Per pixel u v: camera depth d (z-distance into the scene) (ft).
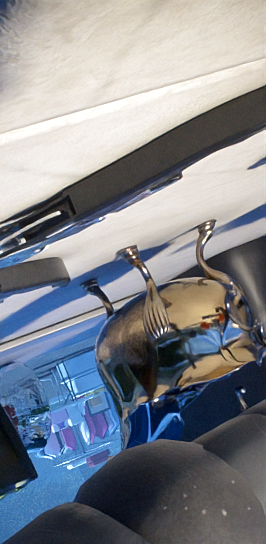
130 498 0.394
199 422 3.306
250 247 2.926
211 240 2.531
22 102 0.905
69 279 1.839
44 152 1.099
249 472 0.409
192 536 0.389
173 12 0.835
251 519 0.397
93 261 2.064
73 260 1.942
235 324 2.041
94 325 3.674
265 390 2.966
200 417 3.292
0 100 0.877
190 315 2.040
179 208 1.839
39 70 0.842
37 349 3.707
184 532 0.389
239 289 2.141
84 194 1.292
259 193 2.060
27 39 0.776
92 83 0.932
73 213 1.328
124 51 0.881
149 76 0.981
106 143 1.168
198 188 1.712
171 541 0.386
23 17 0.747
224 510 0.395
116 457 0.418
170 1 0.807
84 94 0.955
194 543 0.389
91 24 0.788
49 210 1.339
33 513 155.068
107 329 2.166
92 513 0.391
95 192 1.285
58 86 0.902
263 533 0.399
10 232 1.381
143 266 2.085
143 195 1.304
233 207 2.108
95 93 0.965
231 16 0.903
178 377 2.057
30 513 156.750
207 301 2.052
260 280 2.953
